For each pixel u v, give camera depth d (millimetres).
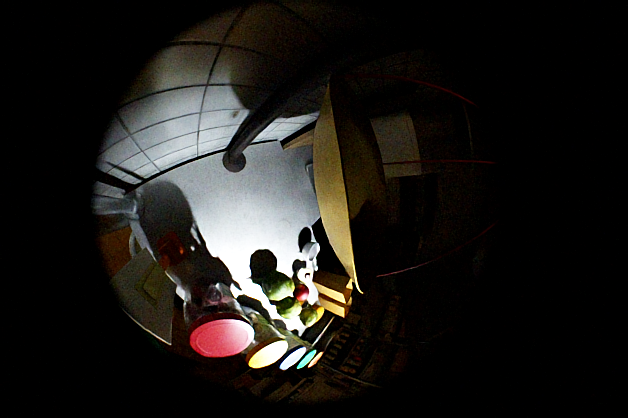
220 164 260
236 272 269
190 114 92
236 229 285
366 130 137
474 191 395
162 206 159
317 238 1925
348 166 127
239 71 70
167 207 168
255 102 142
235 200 288
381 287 1616
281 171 400
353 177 137
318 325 469
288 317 282
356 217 138
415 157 225
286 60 75
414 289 1164
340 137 118
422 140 193
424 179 820
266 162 359
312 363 227
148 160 100
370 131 138
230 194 279
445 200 756
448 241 786
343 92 78
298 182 514
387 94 180
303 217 467
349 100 93
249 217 314
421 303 788
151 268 71
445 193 738
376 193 171
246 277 287
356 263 97
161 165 144
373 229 151
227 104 117
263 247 337
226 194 272
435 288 869
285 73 97
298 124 321
